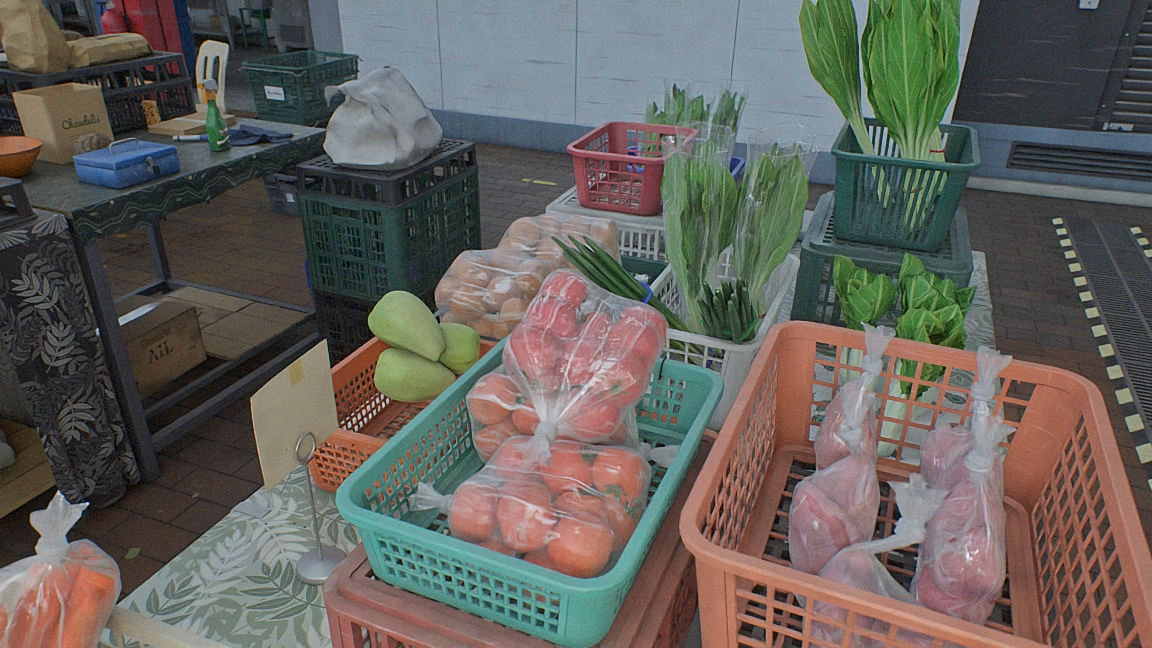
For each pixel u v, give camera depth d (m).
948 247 1.507
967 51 5.224
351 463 1.043
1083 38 4.970
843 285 1.275
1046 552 0.787
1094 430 0.700
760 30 5.304
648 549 0.748
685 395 0.907
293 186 4.668
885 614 0.507
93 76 3.122
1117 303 3.857
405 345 1.070
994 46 5.158
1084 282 4.068
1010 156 5.376
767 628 0.573
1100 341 3.491
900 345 0.830
